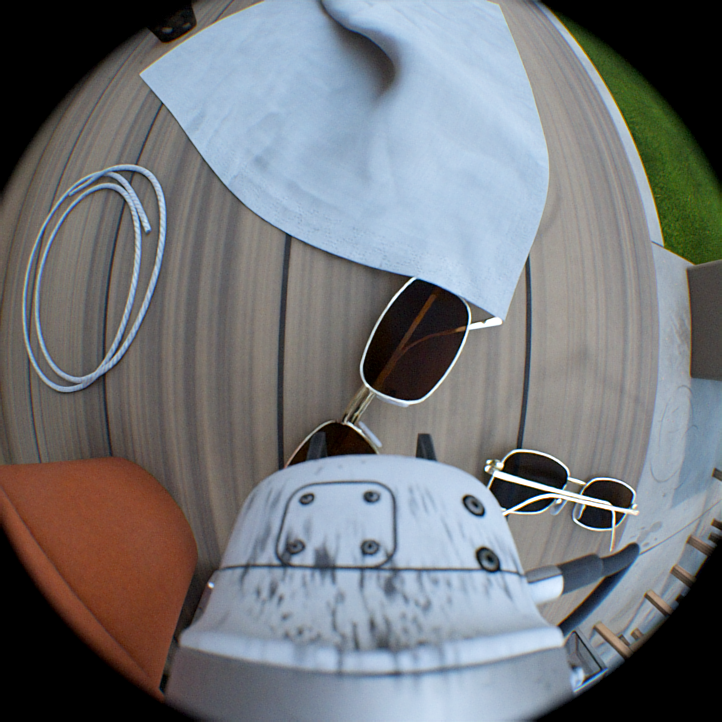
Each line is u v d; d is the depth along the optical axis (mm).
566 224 141
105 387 146
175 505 146
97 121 138
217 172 140
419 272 132
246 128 139
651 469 915
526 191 138
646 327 143
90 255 143
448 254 136
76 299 144
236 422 146
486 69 135
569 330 144
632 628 971
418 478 66
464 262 135
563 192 141
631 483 147
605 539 149
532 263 143
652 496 920
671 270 881
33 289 144
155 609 79
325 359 145
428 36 131
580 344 144
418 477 67
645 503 922
